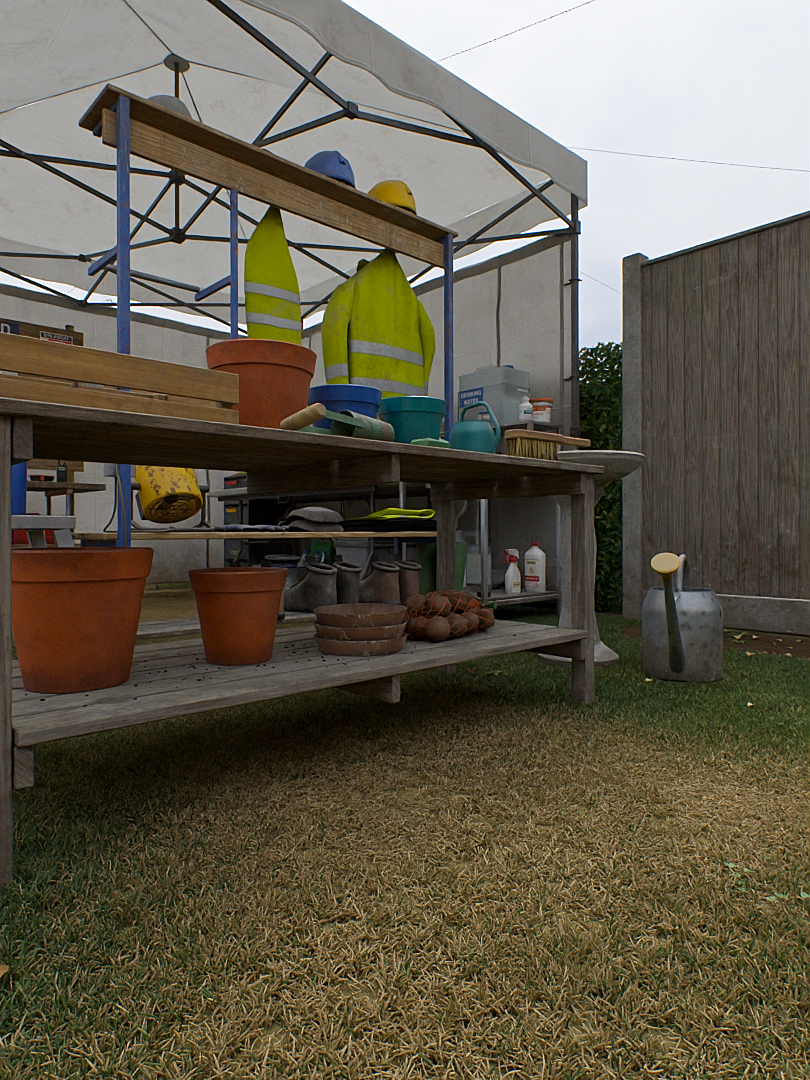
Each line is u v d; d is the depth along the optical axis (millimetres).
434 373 4364
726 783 1234
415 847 978
